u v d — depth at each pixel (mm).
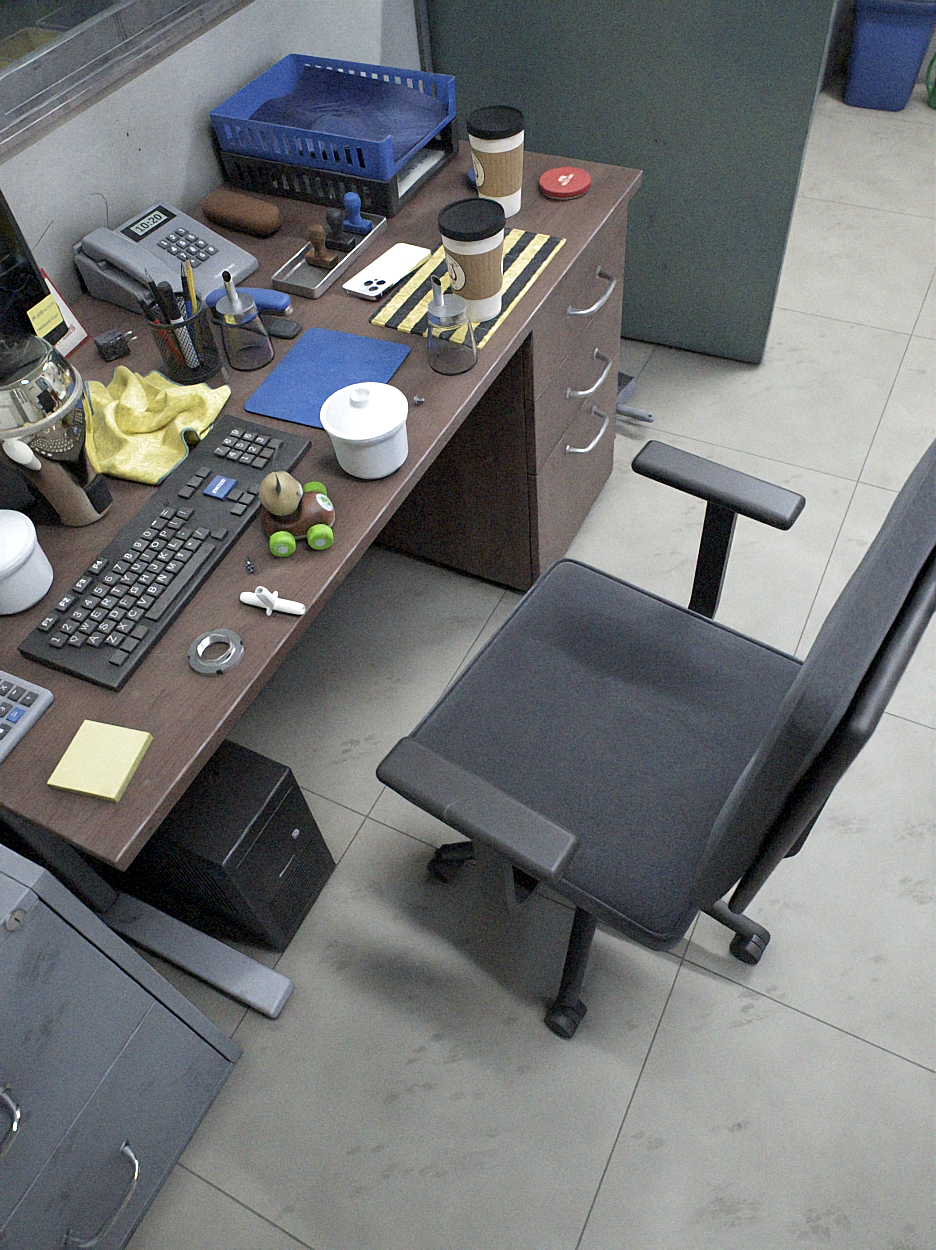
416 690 1856
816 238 2747
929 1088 1360
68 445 1047
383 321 1375
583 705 1267
